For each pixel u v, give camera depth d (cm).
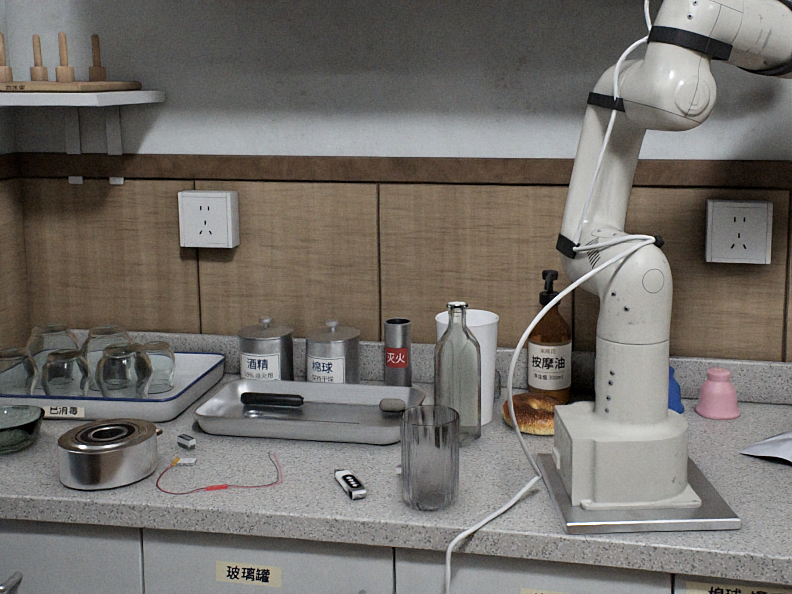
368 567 107.2
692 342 142.4
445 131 144.8
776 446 120.0
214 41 149.3
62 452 113.5
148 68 151.9
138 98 143.5
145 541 111.7
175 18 149.8
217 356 153.1
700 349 142.4
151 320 157.8
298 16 146.3
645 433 105.1
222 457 121.7
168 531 111.0
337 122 147.6
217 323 155.8
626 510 103.9
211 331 156.2
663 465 104.3
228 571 110.3
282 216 151.1
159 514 109.2
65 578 114.3
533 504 108.1
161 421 133.6
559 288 144.8
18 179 157.8
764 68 107.1
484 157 144.3
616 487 103.9
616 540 100.1
